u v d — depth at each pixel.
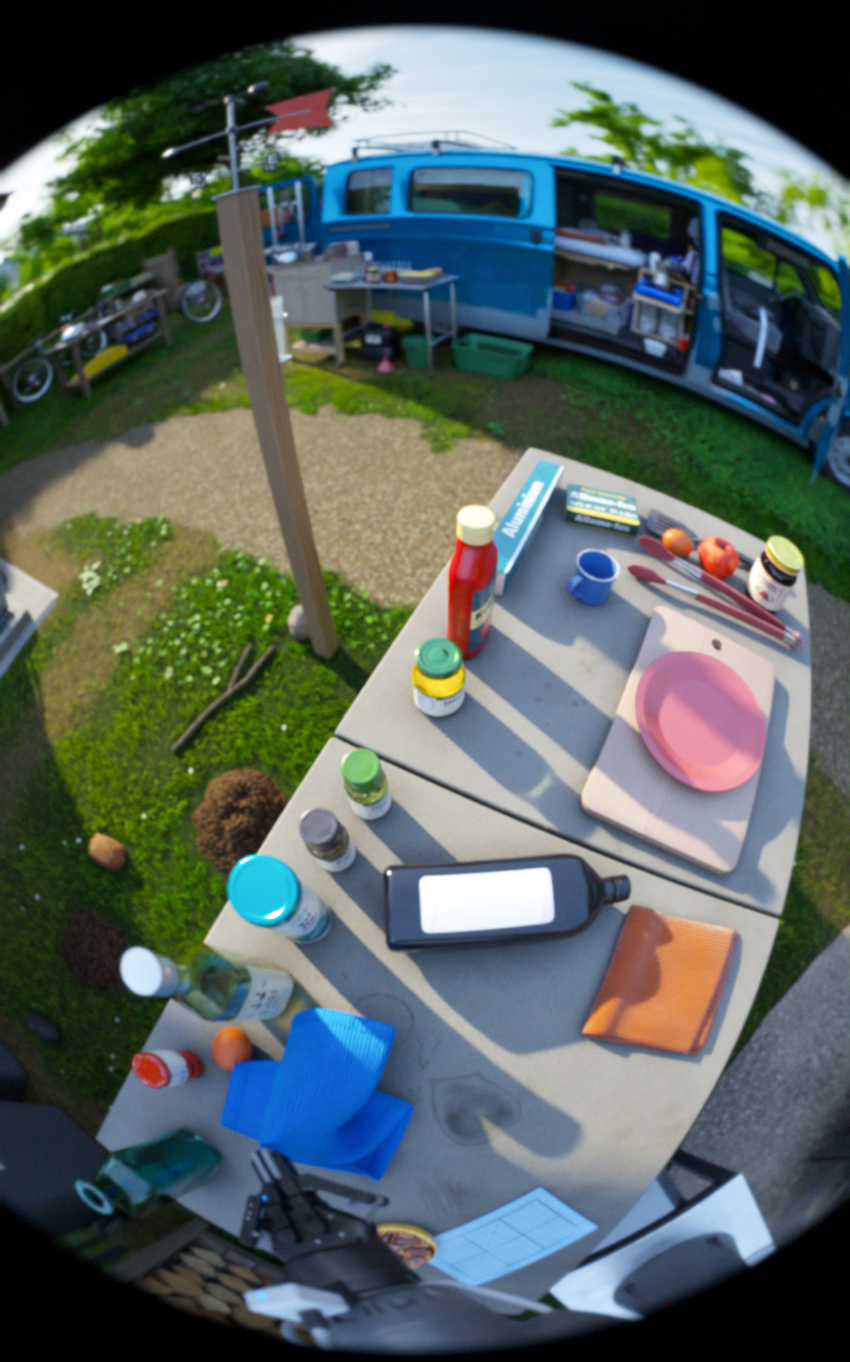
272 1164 0.221
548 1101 0.389
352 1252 0.126
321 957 0.491
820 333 1.765
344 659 1.751
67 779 1.493
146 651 1.796
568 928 0.445
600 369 3.006
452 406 2.690
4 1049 0.863
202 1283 0.302
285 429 1.051
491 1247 0.255
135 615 1.907
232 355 3.541
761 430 2.714
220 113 2.127
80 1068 0.932
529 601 0.736
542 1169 0.333
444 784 0.599
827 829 1.325
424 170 2.627
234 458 2.487
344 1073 0.352
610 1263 0.254
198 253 5.279
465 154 1.713
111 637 1.853
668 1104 0.361
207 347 3.822
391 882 0.464
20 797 1.457
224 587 1.955
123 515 2.305
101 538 2.219
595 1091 0.389
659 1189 0.549
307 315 2.853
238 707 1.663
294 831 0.568
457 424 2.543
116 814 1.457
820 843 1.303
